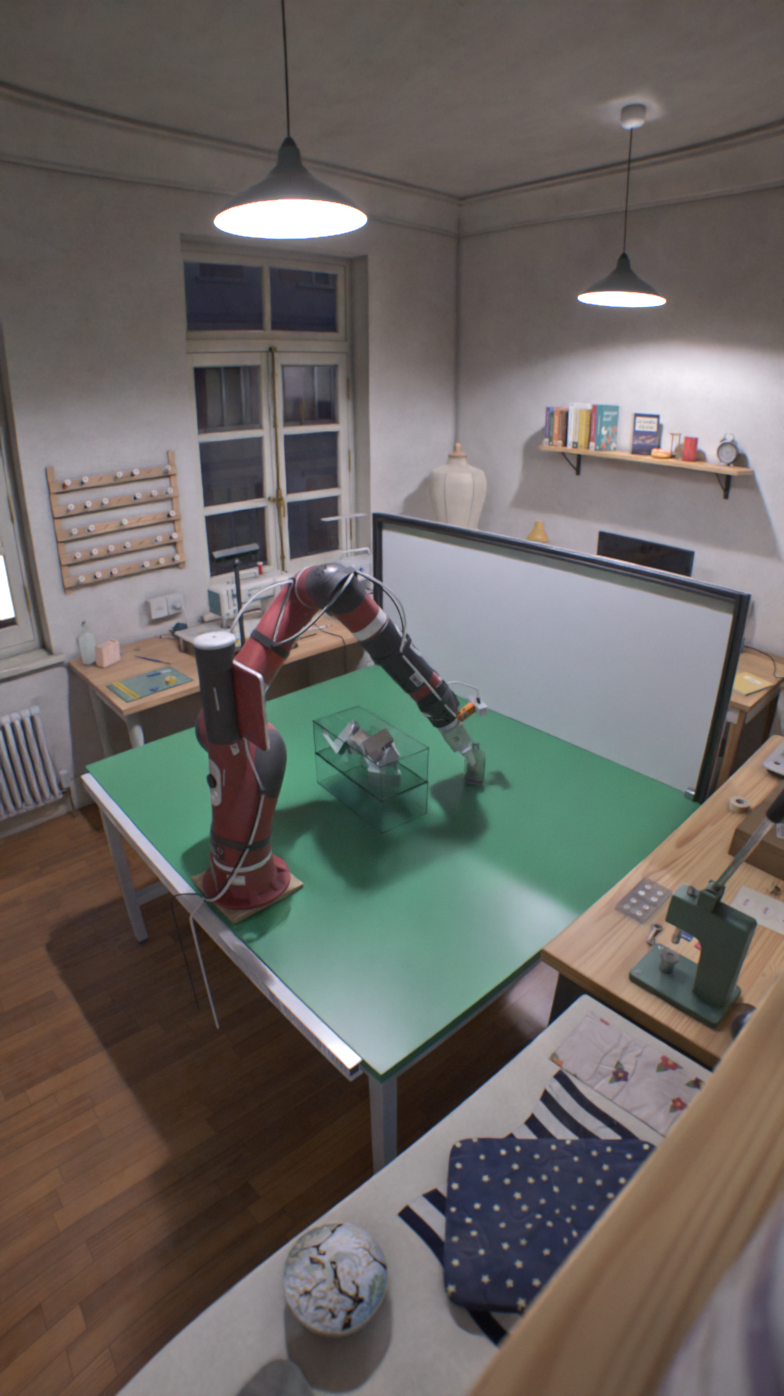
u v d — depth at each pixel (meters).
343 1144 1.690
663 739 1.919
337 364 3.526
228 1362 0.616
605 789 1.938
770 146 2.249
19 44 1.716
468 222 3.441
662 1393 0.226
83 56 1.766
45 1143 1.628
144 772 2.034
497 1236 0.717
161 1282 1.333
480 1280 0.670
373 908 1.506
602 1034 1.027
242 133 2.341
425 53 1.788
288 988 1.296
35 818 3.033
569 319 3.266
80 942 2.371
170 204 2.507
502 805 1.875
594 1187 0.766
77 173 2.231
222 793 1.404
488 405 3.846
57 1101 1.754
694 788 1.883
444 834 1.758
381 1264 0.678
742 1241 0.289
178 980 2.233
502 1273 0.676
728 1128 0.346
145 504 2.949
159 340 2.713
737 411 2.800
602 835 1.738
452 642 2.465
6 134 2.018
